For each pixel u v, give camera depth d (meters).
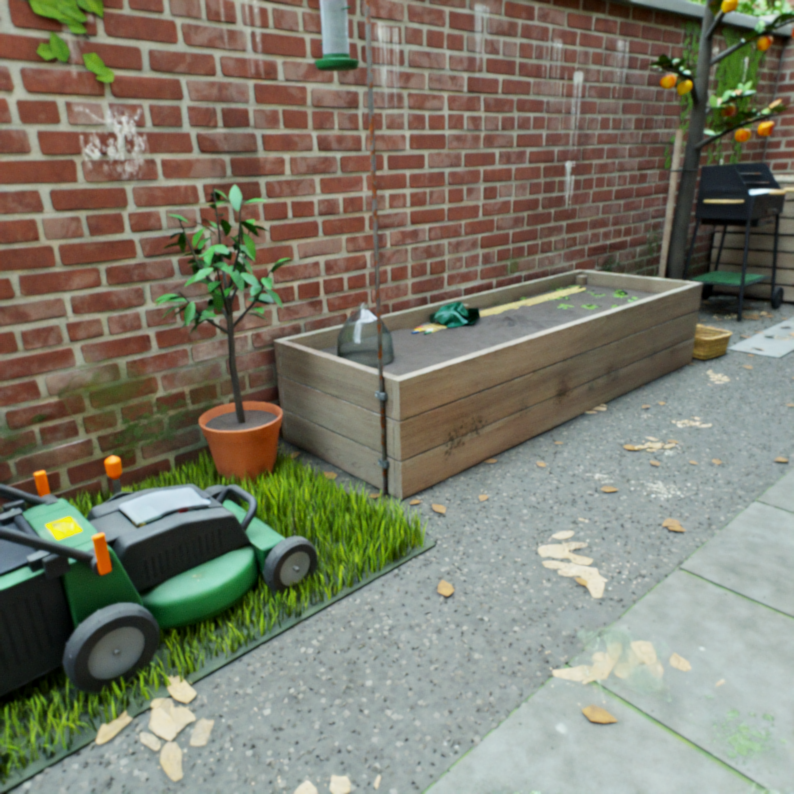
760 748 1.190
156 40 1.912
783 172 4.903
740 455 2.306
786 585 1.620
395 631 1.497
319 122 2.331
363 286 2.650
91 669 1.299
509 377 2.287
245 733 1.248
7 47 1.684
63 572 1.272
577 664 1.385
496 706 1.290
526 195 3.212
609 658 1.398
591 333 2.586
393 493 2.078
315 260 2.464
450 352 2.409
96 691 1.312
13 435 1.903
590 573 1.675
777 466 2.221
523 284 3.282
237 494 1.698
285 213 2.326
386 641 1.468
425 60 2.587
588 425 2.592
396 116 2.558
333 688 1.344
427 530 1.896
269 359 2.427
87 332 1.970
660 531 1.861
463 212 2.938
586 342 2.578
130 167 1.942
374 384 2.007
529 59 2.994
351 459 2.209
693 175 3.487
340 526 1.829
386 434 2.027
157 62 1.926
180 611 1.457
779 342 3.574
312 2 2.209
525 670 1.374
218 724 1.270
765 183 4.189
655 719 1.254
